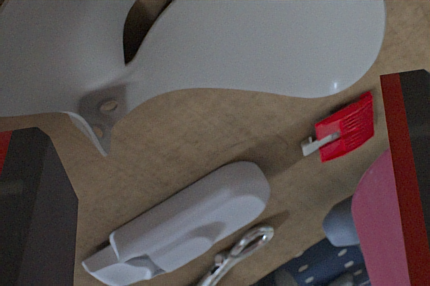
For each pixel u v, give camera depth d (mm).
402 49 560
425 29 553
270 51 473
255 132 561
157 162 540
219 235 600
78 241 572
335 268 991
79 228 561
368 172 438
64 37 403
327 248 937
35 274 168
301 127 581
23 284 162
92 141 448
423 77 173
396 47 555
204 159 561
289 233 698
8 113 386
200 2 441
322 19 454
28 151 180
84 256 590
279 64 478
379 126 625
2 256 161
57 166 187
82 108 465
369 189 436
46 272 173
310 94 488
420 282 141
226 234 604
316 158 622
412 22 541
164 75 468
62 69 409
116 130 498
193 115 518
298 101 555
